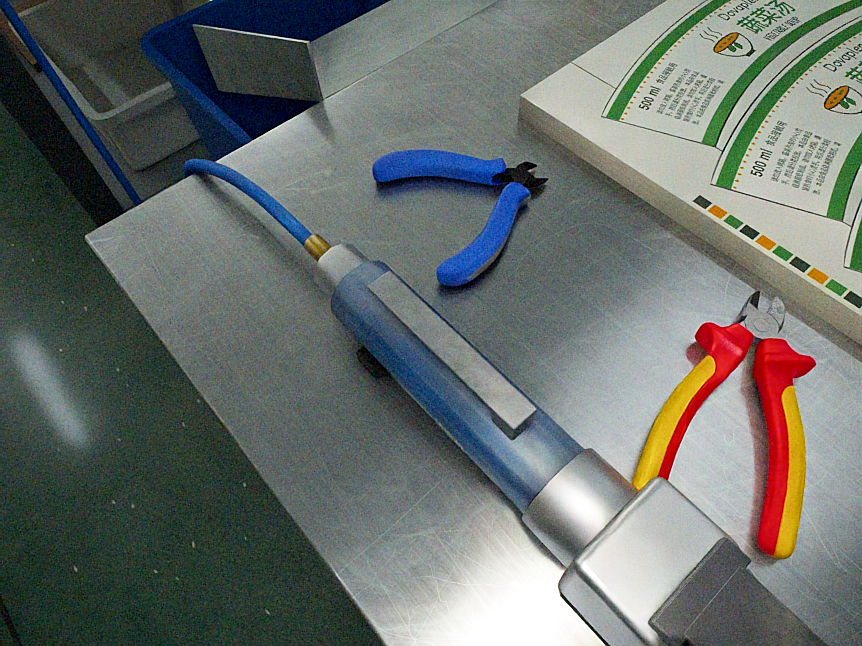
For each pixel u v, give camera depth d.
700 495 0.325
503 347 0.379
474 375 0.291
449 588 0.306
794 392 0.336
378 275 0.345
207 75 1.057
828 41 0.493
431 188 0.453
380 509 0.329
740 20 0.513
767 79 0.471
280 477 0.340
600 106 0.463
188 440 1.233
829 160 0.423
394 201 0.448
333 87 0.541
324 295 0.405
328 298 0.404
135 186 1.315
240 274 0.418
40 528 1.152
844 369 0.361
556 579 0.306
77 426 1.261
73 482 1.197
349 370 0.375
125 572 1.103
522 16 0.564
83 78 1.518
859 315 0.357
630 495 0.275
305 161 0.474
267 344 0.387
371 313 0.335
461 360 0.296
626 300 0.393
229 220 0.445
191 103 0.968
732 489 0.326
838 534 0.312
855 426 0.342
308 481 0.339
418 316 0.310
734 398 0.354
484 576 0.309
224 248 0.431
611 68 0.486
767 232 0.392
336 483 0.337
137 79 1.506
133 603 1.074
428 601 0.303
